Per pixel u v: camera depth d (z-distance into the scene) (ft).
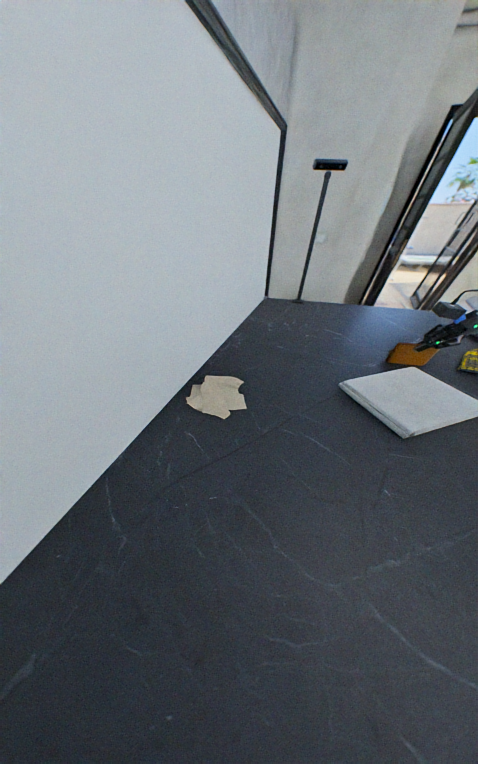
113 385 1.305
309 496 1.315
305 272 3.745
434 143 6.215
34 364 0.880
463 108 5.075
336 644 0.863
